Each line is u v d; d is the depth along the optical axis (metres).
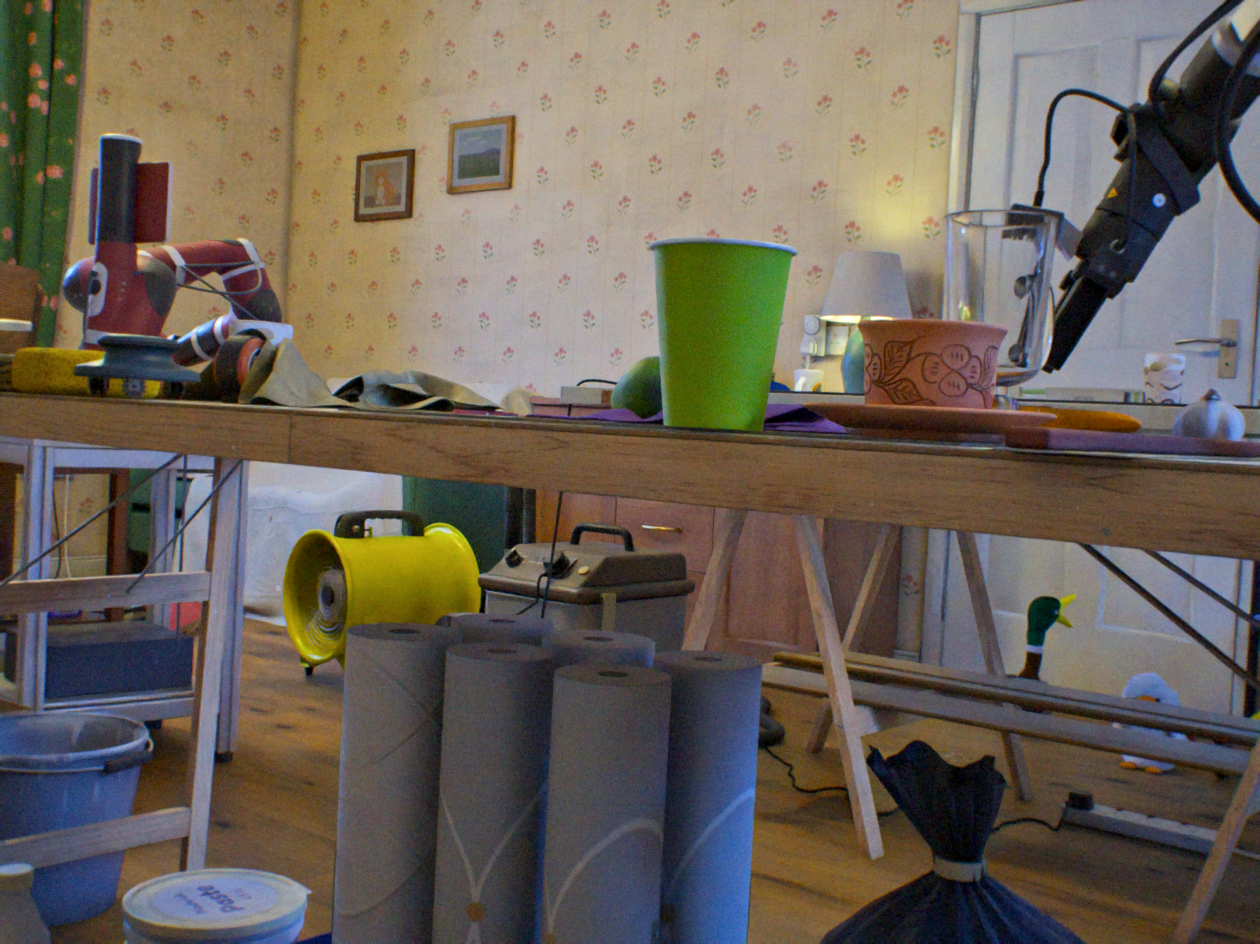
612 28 5.028
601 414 1.059
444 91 5.587
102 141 2.875
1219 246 3.684
